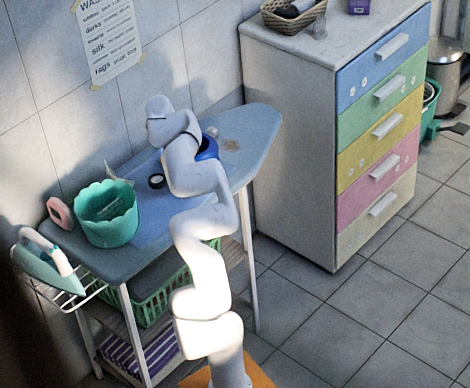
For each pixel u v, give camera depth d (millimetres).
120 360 2922
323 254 3376
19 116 2368
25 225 2571
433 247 3494
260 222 3579
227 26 2906
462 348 3102
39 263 2385
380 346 3141
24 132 2407
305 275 3439
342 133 2910
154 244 2473
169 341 2967
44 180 2550
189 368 2972
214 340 2071
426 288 3332
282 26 2824
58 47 2369
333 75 2733
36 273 2408
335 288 3373
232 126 2868
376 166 3239
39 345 331
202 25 2803
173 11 2666
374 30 2826
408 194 3609
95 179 2725
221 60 2962
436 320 3209
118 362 2934
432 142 4004
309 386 141
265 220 3541
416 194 3743
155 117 2260
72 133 2556
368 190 3277
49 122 2464
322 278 3418
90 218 173
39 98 2396
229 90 3074
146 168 2734
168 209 2579
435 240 3523
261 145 2778
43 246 2338
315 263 3484
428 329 3181
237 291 3405
